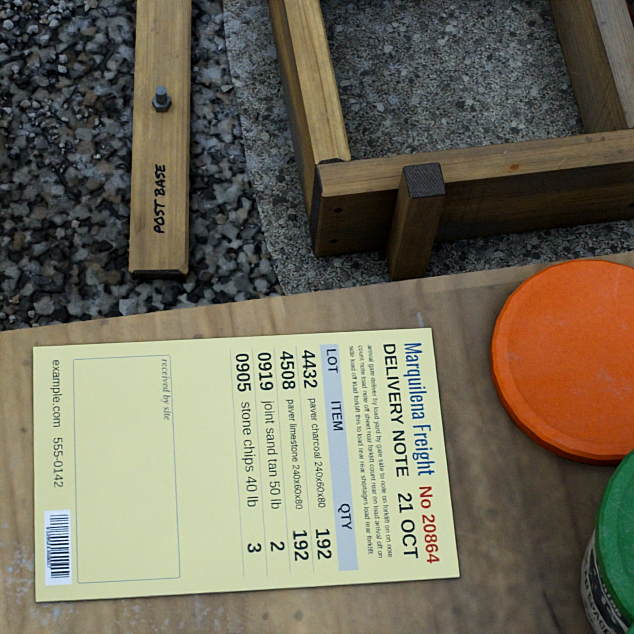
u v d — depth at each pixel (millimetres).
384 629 795
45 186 1763
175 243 1718
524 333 858
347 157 1634
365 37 1863
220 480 821
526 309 864
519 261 1753
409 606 801
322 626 794
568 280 873
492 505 826
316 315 866
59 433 826
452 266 1746
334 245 1716
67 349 847
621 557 720
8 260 1722
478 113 1828
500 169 1635
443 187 1569
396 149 1801
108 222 1748
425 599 803
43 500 811
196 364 847
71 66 1832
